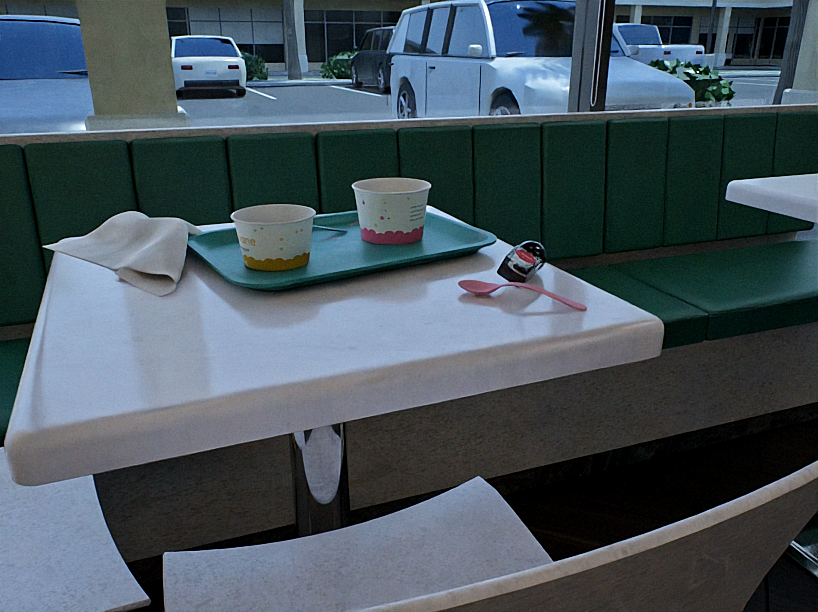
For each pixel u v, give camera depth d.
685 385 1.677
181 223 0.852
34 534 0.836
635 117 1.856
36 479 0.470
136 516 1.274
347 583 0.759
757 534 0.397
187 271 0.804
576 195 1.823
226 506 1.335
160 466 1.256
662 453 1.792
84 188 1.407
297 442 0.855
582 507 1.597
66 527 0.848
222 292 0.735
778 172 2.053
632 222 1.906
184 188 1.475
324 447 0.852
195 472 1.286
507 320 0.658
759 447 1.839
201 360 0.575
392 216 0.879
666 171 1.917
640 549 0.330
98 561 0.791
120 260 0.837
